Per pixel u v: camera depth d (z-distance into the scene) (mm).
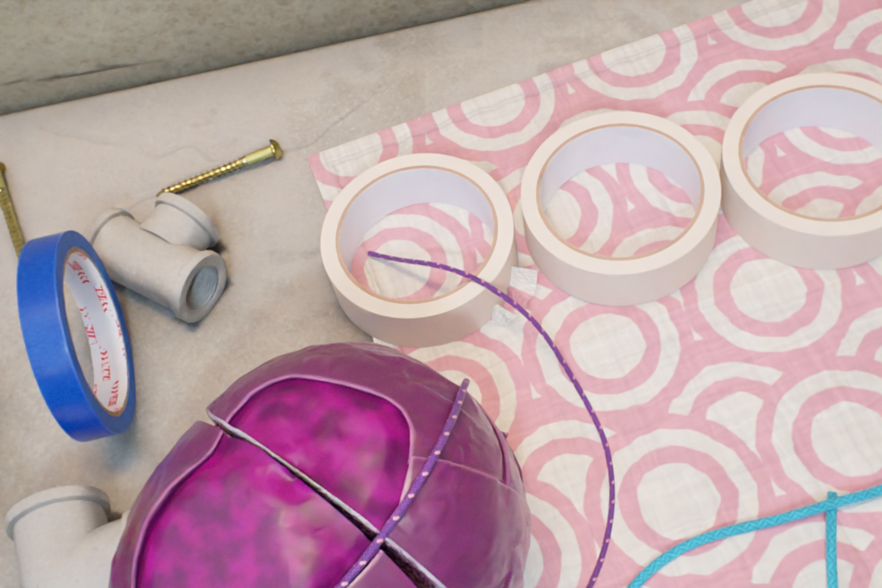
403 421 425
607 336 572
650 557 518
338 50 691
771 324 565
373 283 608
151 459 577
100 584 508
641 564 517
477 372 572
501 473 437
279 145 654
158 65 695
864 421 535
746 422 542
